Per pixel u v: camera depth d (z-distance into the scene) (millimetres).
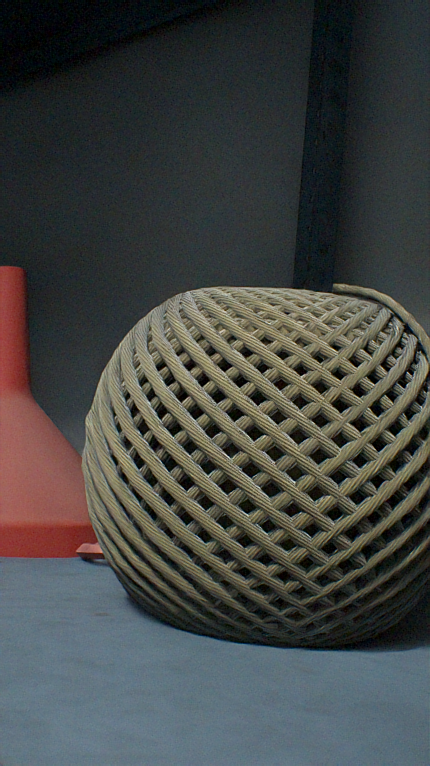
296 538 135
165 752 92
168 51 826
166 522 141
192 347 146
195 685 119
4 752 88
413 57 643
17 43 941
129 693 112
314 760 93
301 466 135
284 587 138
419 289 617
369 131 661
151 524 144
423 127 630
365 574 140
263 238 720
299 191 700
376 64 664
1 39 935
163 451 143
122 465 147
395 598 148
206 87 785
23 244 949
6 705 103
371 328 149
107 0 833
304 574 138
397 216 636
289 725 105
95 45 862
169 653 135
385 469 139
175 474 141
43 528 228
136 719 102
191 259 773
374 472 137
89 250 871
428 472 145
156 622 158
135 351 162
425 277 615
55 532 230
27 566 210
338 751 97
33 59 936
